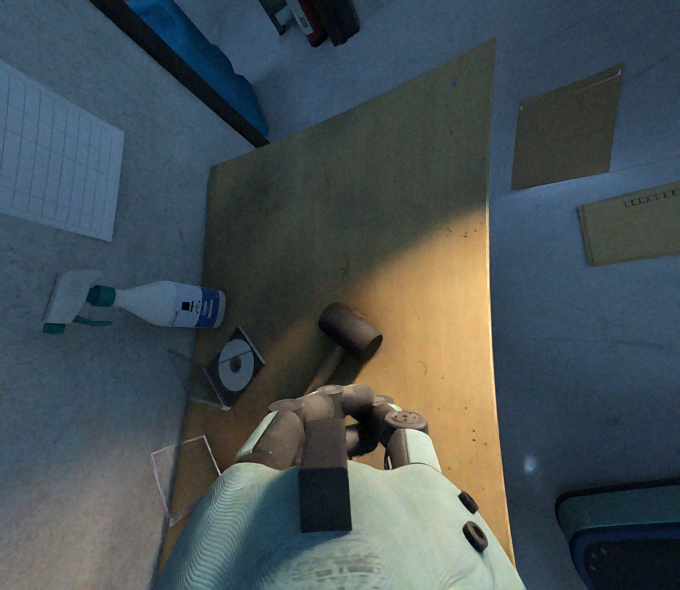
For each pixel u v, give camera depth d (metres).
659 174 0.934
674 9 0.991
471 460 0.365
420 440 0.165
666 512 0.708
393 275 0.445
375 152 0.492
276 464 0.138
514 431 1.002
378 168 0.485
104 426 0.551
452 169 0.423
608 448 0.902
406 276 0.434
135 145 0.611
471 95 0.426
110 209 0.561
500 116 1.160
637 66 1.001
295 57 1.784
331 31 1.567
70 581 0.530
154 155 0.640
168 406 0.643
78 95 0.548
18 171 0.481
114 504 0.569
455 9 1.317
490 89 0.415
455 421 0.378
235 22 2.117
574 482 0.927
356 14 1.533
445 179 0.426
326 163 0.543
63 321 0.429
